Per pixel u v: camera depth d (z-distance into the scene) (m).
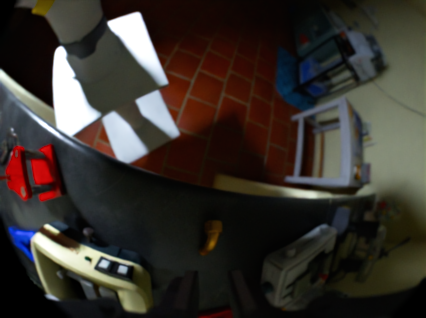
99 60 0.206
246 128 1.182
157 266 0.116
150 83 0.306
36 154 0.050
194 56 1.112
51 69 0.467
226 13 1.433
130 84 0.283
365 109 1.030
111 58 0.241
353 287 0.152
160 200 0.147
